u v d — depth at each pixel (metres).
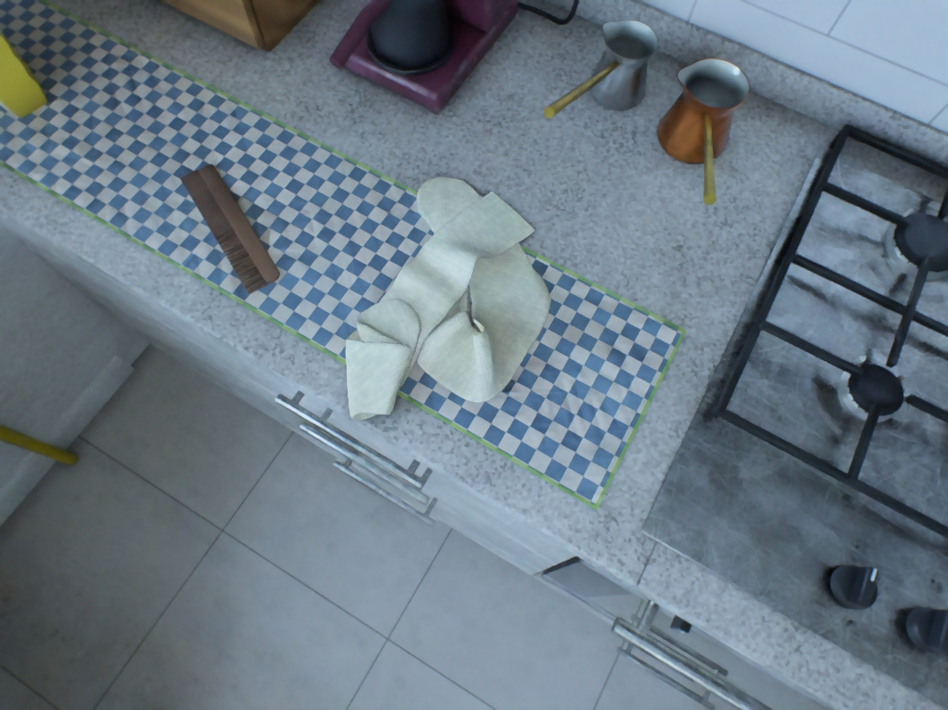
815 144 0.765
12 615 1.355
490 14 0.749
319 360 0.639
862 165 0.755
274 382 0.923
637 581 0.570
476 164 0.737
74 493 1.455
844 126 0.746
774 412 0.630
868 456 0.617
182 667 1.329
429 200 0.709
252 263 0.673
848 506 0.598
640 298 0.678
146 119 0.744
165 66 0.775
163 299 0.659
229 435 1.518
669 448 0.617
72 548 1.410
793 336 0.625
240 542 1.427
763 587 0.568
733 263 0.698
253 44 0.771
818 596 0.566
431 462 0.605
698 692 1.344
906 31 0.651
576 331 0.660
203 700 1.308
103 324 1.420
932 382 0.648
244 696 1.313
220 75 0.775
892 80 0.698
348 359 0.628
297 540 1.432
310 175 0.722
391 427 0.616
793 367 0.650
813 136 0.770
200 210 0.696
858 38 0.681
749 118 0.777
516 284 0.674
